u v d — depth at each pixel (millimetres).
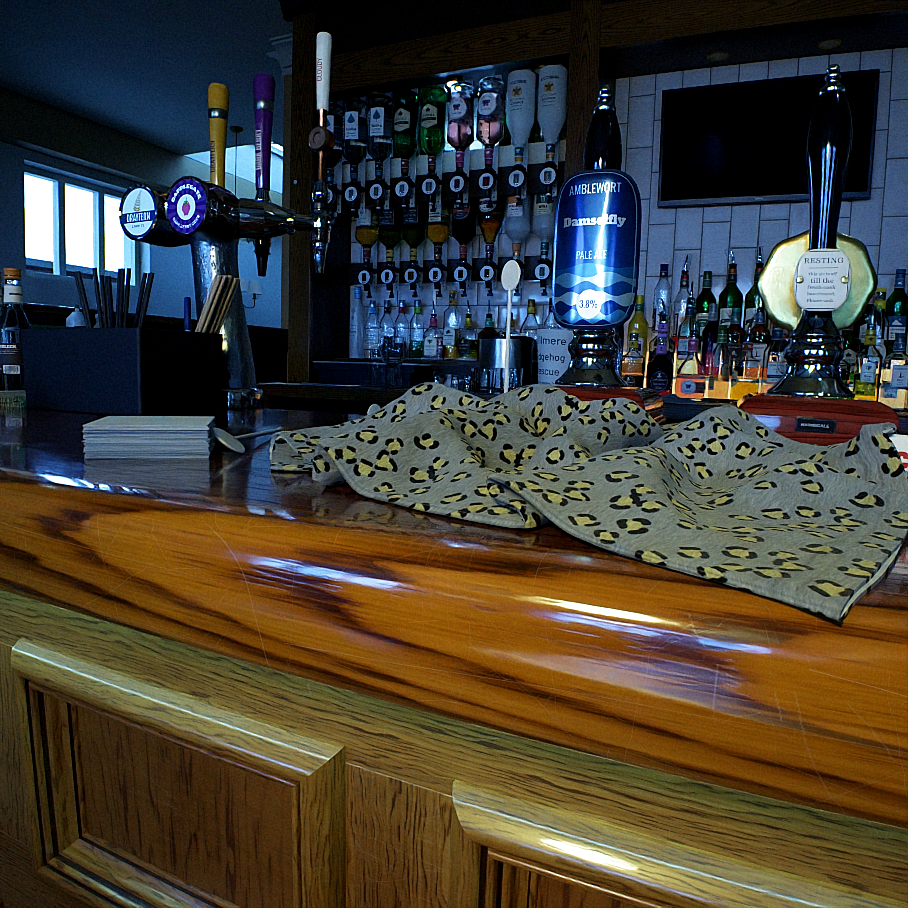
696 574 225
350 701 396
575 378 765
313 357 2879
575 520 277
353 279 3048
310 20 2670
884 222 2191
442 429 403
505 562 246
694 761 214
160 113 4045
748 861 308
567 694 228
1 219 3822
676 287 2497
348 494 357
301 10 2677
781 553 244
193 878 493
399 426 386
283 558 276
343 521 295
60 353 828
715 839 314
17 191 3894
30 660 506
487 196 2483
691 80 2392
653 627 215
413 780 383
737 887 298
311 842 396
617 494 300
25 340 855
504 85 2613
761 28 2021
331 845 401
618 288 739
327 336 2963
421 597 249
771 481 337
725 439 421
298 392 2555
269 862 456
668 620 214
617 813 333
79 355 813
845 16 1910
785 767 202
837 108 650
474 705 246
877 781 190
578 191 741
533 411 496
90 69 3402
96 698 468
